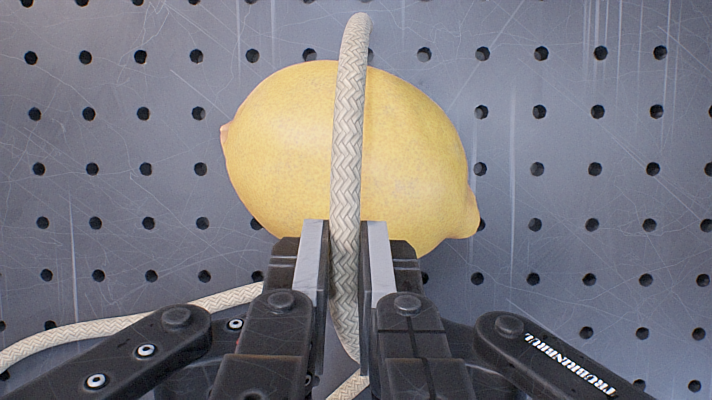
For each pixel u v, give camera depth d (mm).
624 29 238
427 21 241
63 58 249
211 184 253
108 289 262
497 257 252
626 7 236
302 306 106
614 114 242
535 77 242
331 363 262
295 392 78
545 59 240
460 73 243
